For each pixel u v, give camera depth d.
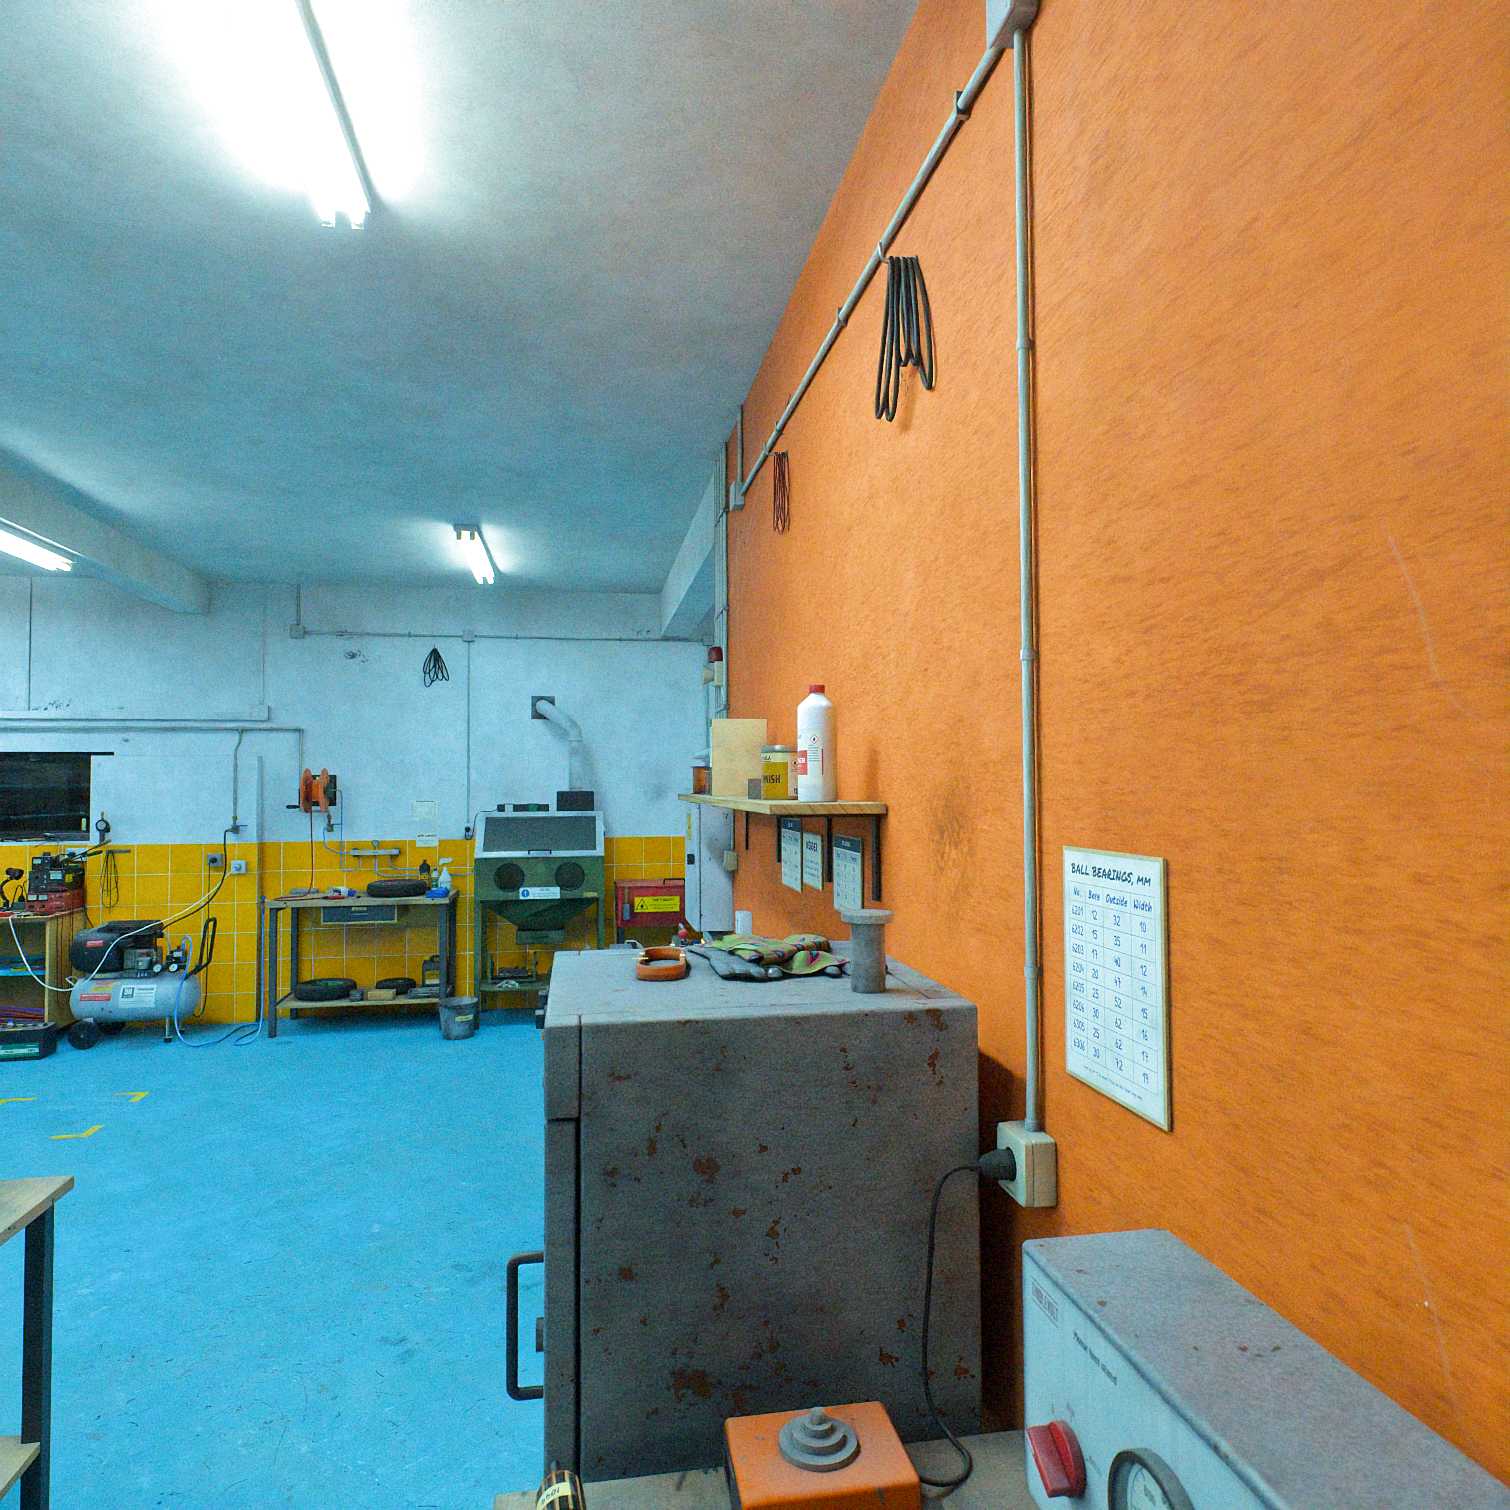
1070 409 1.262
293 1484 2.320
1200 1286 0.743
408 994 6.758
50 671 6.781
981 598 1.540
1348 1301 0.806
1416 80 0.742
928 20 1.775
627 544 5.946
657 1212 1.285
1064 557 1.277
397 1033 6.516
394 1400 2.635
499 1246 3.509
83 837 6.823
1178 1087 1.034
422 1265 3.373
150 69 1.983
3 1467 2.085
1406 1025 0.750
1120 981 1.133
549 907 6.766
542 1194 3.952
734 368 3.427
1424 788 0.734
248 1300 3.150
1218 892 0.970
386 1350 2.868
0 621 6.738
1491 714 0.680
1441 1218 0.719
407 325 3.094
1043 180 1.336
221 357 3.319
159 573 6.144
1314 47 0.844
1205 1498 0.579
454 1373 2.754
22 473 4.541
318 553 6.140
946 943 1.685
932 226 1.754
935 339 1.739
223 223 2.528
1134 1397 0.652
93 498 4.942
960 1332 1.350
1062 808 1.282
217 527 5.509
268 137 2.193
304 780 6.777
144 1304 3.128
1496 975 0.676
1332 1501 0.521
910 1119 1.347
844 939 2.329
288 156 2.259
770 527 3.228
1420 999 0.737
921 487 1.809
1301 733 0.859
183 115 2.119
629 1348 1.274
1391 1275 0.763
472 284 2.842
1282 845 0.882
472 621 7.272
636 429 4.013
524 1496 1.196
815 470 2.617
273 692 7.022
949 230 1.674
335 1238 3.577
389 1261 3.403
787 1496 1.091
